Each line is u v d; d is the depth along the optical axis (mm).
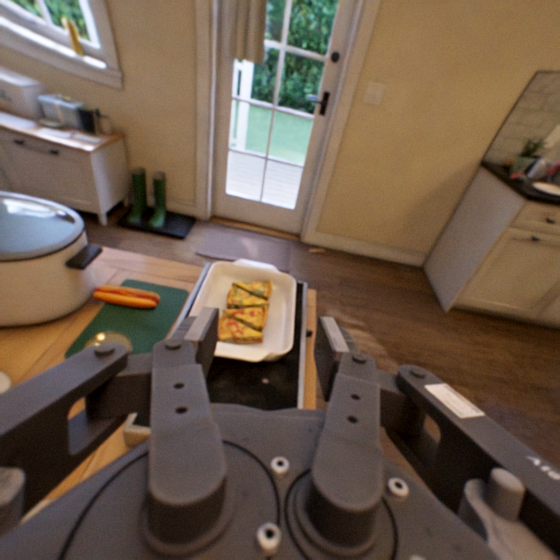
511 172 2153
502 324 2417
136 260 946
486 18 1887
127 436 529
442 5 1857
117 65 2088
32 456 74
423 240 2709
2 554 50
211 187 2606
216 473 52
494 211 2074
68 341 695
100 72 2122
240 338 675
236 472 63
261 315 736
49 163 2055
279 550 51
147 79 2131
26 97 2032
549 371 2113
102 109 2259
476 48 1951
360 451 61
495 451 77
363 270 2615
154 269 932
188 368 85
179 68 2082
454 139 2232
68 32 2061
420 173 2379
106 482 58
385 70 2020
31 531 52
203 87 2118
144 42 2023
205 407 71
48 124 2074
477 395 1823
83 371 87
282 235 2782
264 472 64
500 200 2041
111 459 541
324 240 2743
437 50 1956
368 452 61
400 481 64
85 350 97
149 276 904
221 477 52
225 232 2612
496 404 1802
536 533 69
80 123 2163
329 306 2160
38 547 50
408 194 2478
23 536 52
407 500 62
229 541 51
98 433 93
